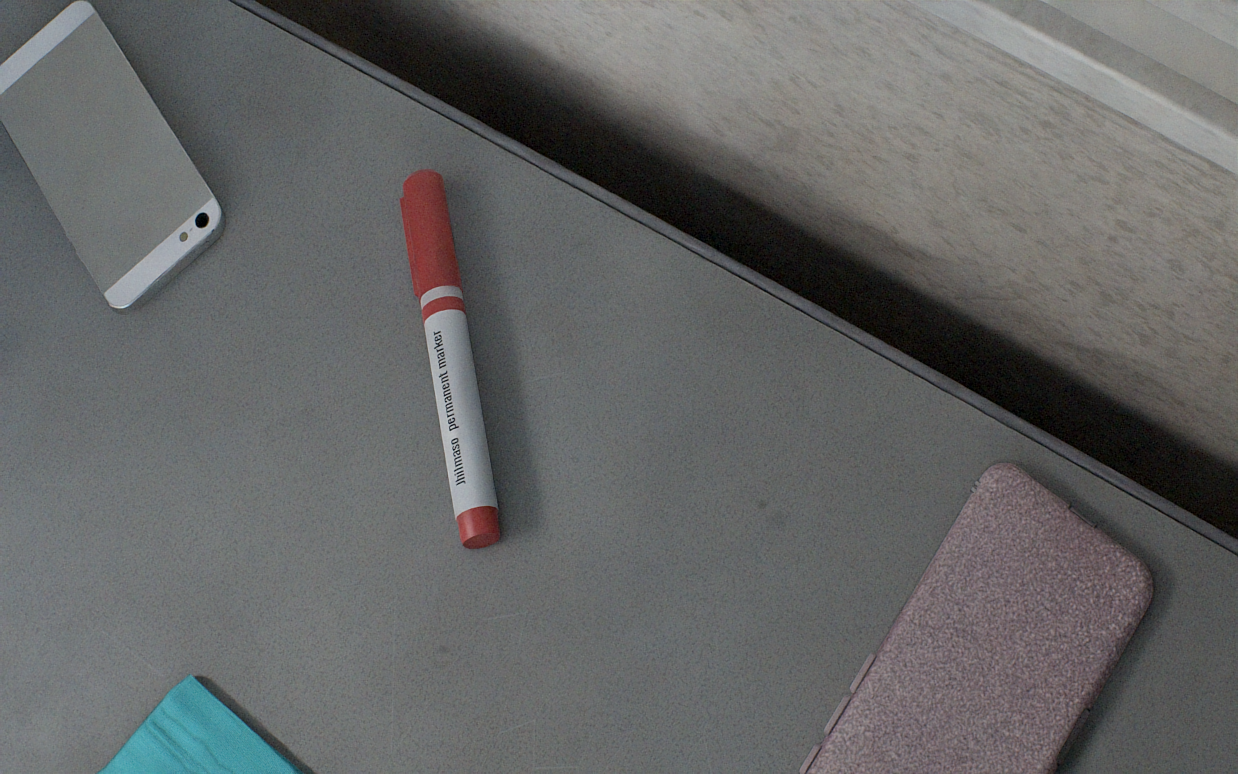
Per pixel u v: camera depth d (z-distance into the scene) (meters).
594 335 0.846
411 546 0.827
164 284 0.871
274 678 0.817
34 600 0.837
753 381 0.833
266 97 0.895
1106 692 0.781
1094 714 0.779
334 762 0.804
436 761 0.800
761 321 0.840
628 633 0.808
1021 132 0.729
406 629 0.817
